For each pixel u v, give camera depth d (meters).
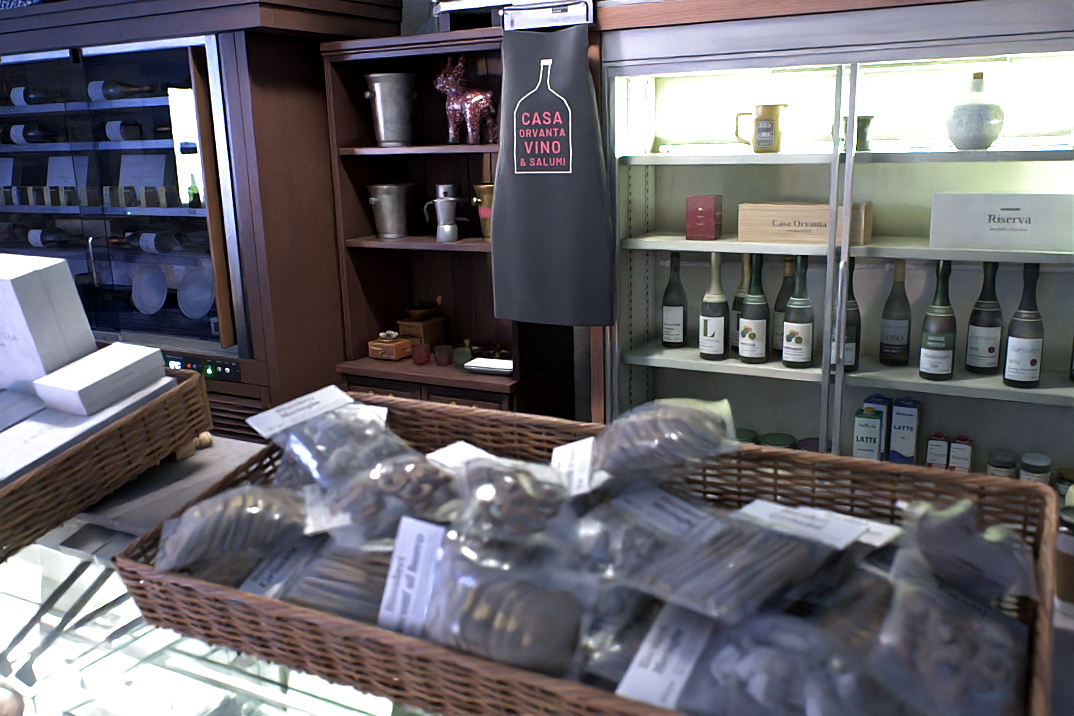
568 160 2.648
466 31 2.827
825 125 2.738
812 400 2.938
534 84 2.658
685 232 2.956
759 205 2.630
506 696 0.822
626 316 2.917
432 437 1.312
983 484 0.969
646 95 2.894
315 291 3.318
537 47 2.666
